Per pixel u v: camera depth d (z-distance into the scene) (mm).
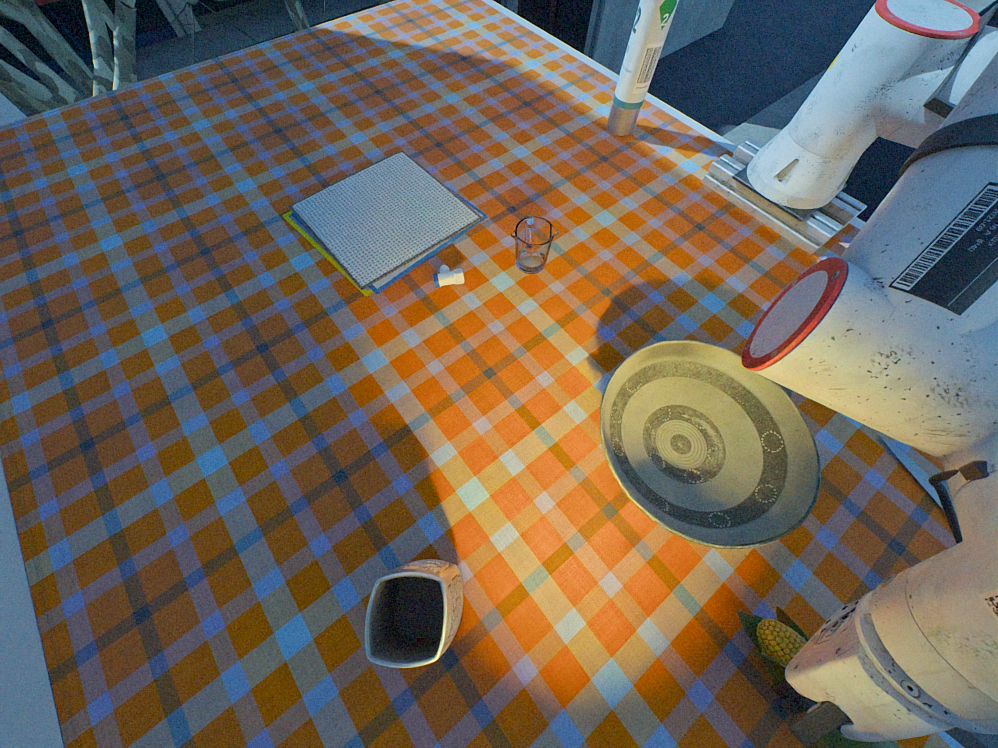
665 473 429
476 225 626
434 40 892
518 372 506
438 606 382
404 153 699
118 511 424
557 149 716
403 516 424
